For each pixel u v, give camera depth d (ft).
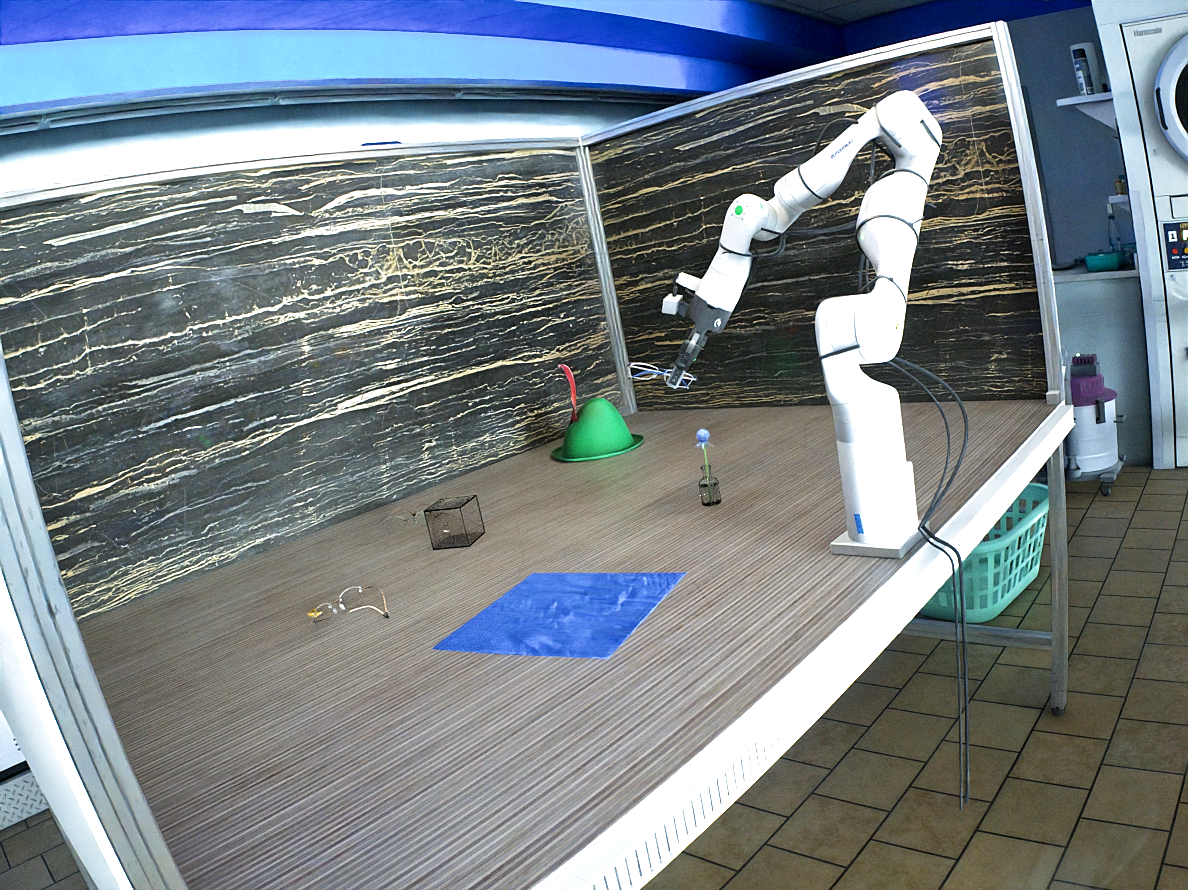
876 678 7.550
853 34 19.569
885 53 5.822
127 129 12.518
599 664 3.184
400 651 3.641
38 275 4.595
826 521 4.270
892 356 3.518
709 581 3.799
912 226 3.704
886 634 3.167
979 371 6.143
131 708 3.409
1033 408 5.653
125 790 1.272
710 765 2.396
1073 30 15.950
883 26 18.980
